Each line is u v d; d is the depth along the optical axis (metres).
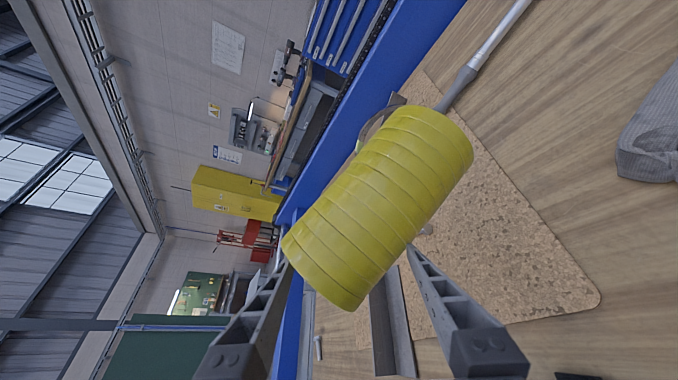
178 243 5.770
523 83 0.246
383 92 0.512
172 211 4.777
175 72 2.368
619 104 0.173
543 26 0.243
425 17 0.396
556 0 0.237
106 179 5.956
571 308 0.166
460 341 0.079
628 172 0.154
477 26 0.332
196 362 1.738
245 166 3.621
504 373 0.073
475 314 0.093
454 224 0.275
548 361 0.171
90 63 2.042
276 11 1.950
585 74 0.198
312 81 1.837
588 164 0.180
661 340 0.131
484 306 0.220
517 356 0.072
